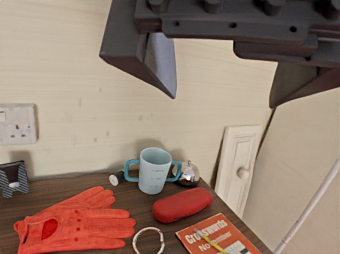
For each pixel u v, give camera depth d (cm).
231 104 68.6
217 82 61.4
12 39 33.5
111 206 43.7
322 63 6.9
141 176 48.5
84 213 38.5
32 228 32.7
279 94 12.5
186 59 53.0
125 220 40.3
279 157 79.1
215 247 37.1
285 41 6.1
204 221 43.4
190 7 6.9
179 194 46.3
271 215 82.2
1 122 35.9
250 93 70.9
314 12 5.9
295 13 6.1
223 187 77.3
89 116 47.6
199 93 60.1
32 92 39.2
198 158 72.9
